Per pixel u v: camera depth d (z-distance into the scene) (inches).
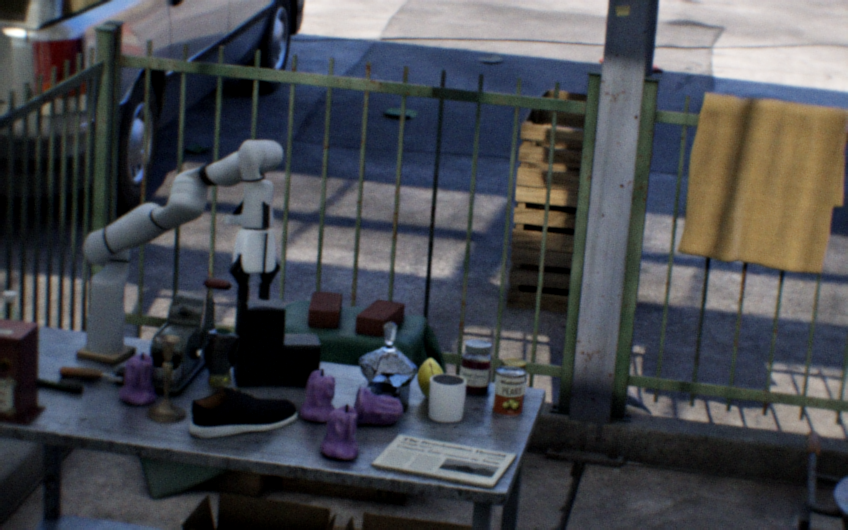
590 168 283.99
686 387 290.91
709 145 279.71
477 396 222.28
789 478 289.01
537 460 290.45
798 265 282.09
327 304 270.90
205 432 205.08
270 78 288.48
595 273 285.77
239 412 206.33
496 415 217.30
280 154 201.02
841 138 277.22
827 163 278.43
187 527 212.83
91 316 223.79
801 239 281.30
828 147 277.86
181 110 292.00
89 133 285.76
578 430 292.01
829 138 277.52
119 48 290.72
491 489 198.42
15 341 202.68
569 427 292.10
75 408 210.23
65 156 276.72
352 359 266.34
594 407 290.94
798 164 278.43
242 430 206.98
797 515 278.07
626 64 277.41
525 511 273.20
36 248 270.19
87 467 276.09
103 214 293.18
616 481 285.17
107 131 290.02
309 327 268.76
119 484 271.57
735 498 282.28
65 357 224.23
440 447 206.70
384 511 269.89
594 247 284.81
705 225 282.76
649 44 283.09
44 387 215.17
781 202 280.28
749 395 289.77
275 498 271.23
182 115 292.17
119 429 205.79
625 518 273.27
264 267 202.09
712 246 283.06
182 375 218.13
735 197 280.07
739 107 277.89
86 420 207.37
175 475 269.79
